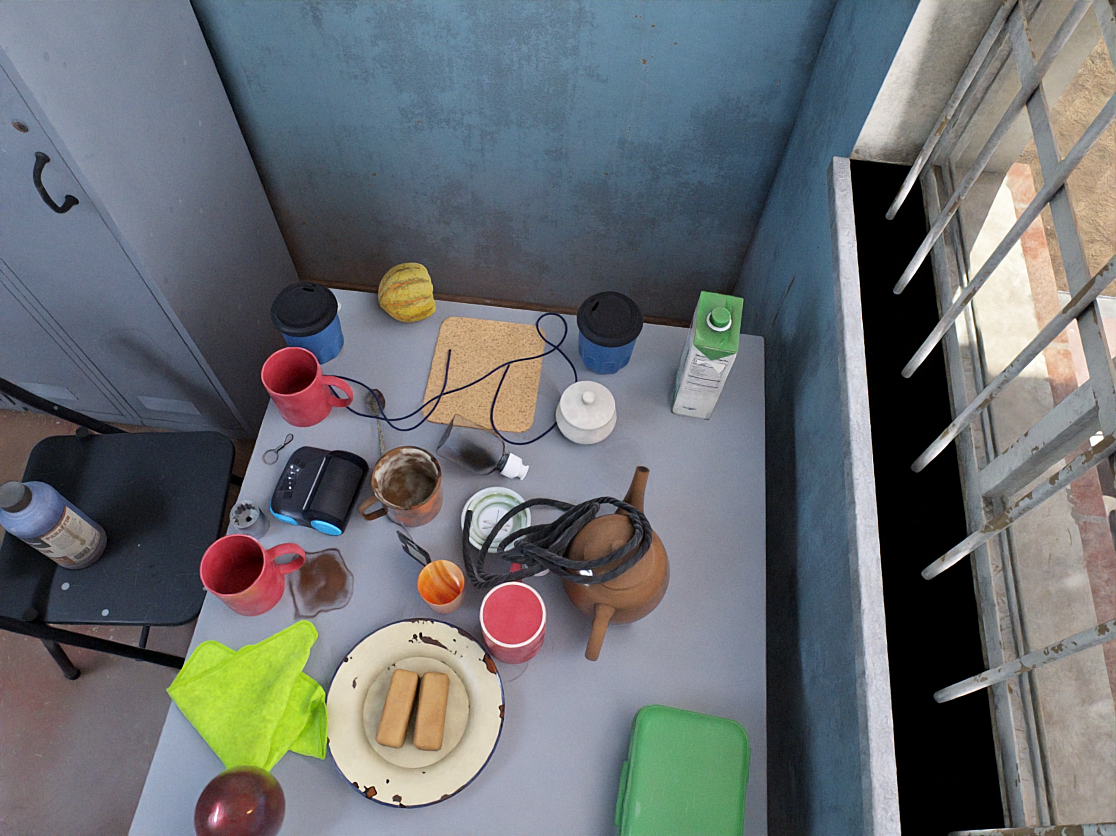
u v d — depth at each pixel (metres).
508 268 2.047
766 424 1.487
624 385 1.263
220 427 1.980
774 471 1.387
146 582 1.403
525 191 1.802
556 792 0.988
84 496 1.478
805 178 1.408
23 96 1.105
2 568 1.412
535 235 1.926
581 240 1.921
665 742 0.947
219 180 1.661
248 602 1.033
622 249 1.931
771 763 1.198
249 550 1.087
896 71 1.035
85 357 1.749
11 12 1.042
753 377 1.274
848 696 0.923
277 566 1.082
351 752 0.988
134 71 1.324
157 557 1.425
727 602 1.102
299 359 1.200
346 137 1.728
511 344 1.293
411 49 1.515
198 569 1.416
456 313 1.324
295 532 1.142
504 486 1.180
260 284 1.926
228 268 1.749
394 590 1.104
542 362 1.281
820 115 1.355
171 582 1.404
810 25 1.372
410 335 1.302
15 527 1.248
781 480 1.334
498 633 0.984
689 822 0.907
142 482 1.493
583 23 1.423
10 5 1.039
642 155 1.669
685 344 1.199
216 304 1.712
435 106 1.625
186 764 0.997
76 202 1.285
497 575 1.029
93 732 1.709
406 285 1.241
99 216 1.316
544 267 2.026
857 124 1.142
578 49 1.470
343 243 2.042
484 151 1.714
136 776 1.670
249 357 1.912
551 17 1.421
